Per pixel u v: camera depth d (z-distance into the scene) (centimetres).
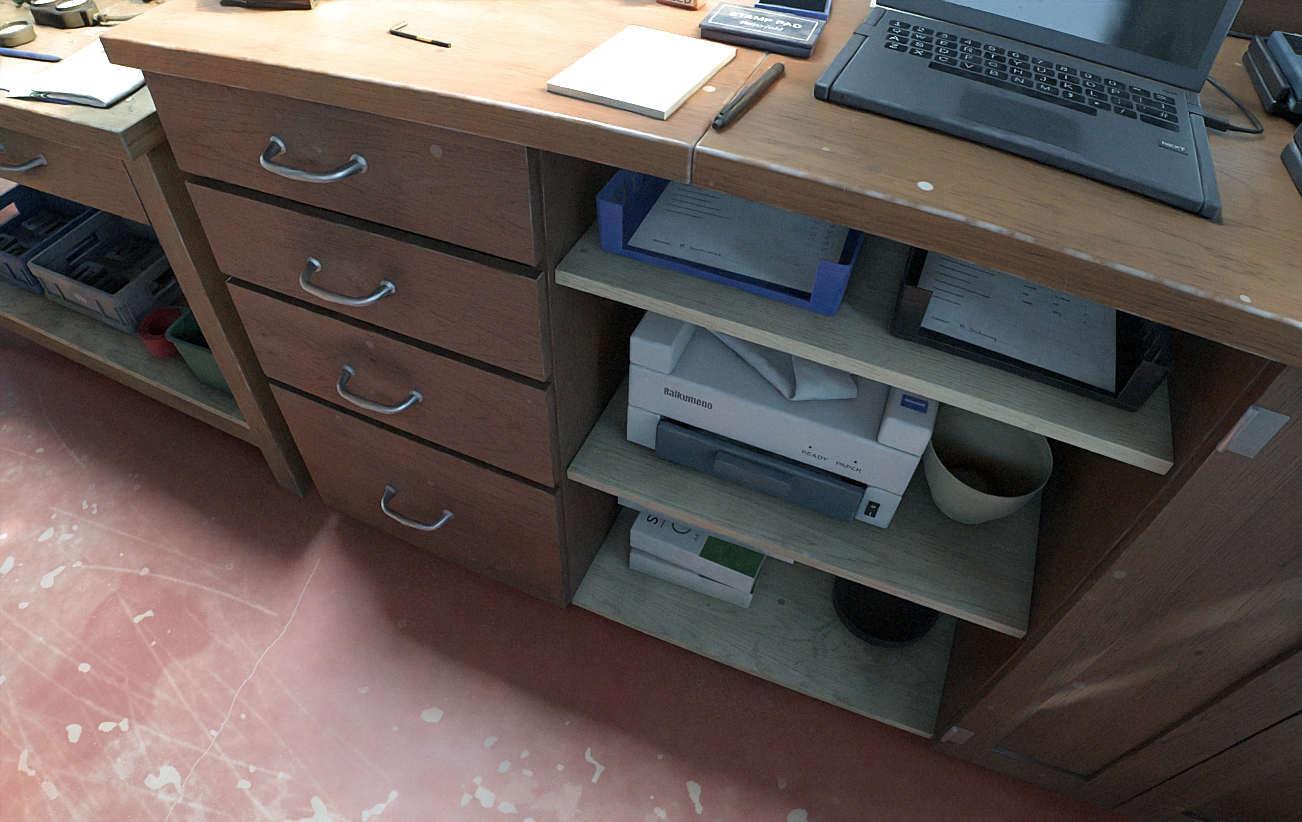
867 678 117.9
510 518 111.9
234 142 79.3
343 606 132.6
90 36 104.7
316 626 129.7
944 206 51.1
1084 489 84.2
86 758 111.2
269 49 67.5
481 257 78.0
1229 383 56.3
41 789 107.3
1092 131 57.5
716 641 122.1
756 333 72.6
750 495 99.9
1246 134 62.8
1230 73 72.8
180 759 112.4
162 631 127.2
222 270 98.3
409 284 84.0
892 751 117.2
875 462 88.5
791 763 116.1
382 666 125.4
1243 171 57.8
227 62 67.5
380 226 81.5
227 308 114.2
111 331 153.2
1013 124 57.2
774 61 66.2
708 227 82.1
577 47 67.1
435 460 109.2
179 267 107.0
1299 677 69.1
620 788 113.3
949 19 71.4
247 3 75.5
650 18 72.4
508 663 126.8
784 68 64.0
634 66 62.7
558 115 58.1
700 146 55.3
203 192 88.0
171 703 118.5
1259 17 79.7
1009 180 54.0
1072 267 49.1
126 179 96.9
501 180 68.4
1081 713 90.4
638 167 58.4
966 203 51.5
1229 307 45.8
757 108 59.7
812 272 77.4
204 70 69.5
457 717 120.1
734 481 99.4
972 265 79.3
